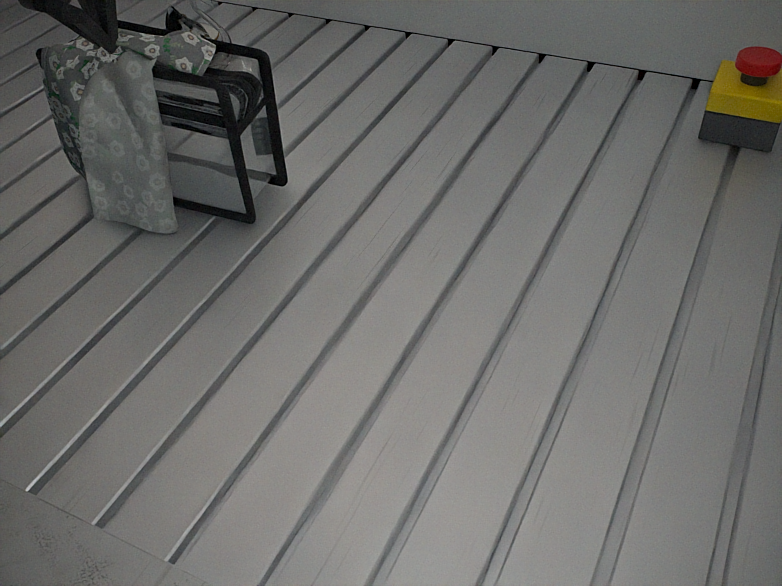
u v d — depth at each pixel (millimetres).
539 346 573
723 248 640
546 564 449
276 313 626
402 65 909
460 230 678
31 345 605
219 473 508
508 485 488
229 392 558
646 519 466
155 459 528
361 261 655
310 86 885
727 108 726
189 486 502
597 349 567
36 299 644
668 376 560
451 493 487
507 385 548
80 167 733
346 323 613
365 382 557
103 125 659
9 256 689
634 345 568
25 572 448
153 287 661
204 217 714
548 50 904
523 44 913
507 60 903
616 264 651
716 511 467
